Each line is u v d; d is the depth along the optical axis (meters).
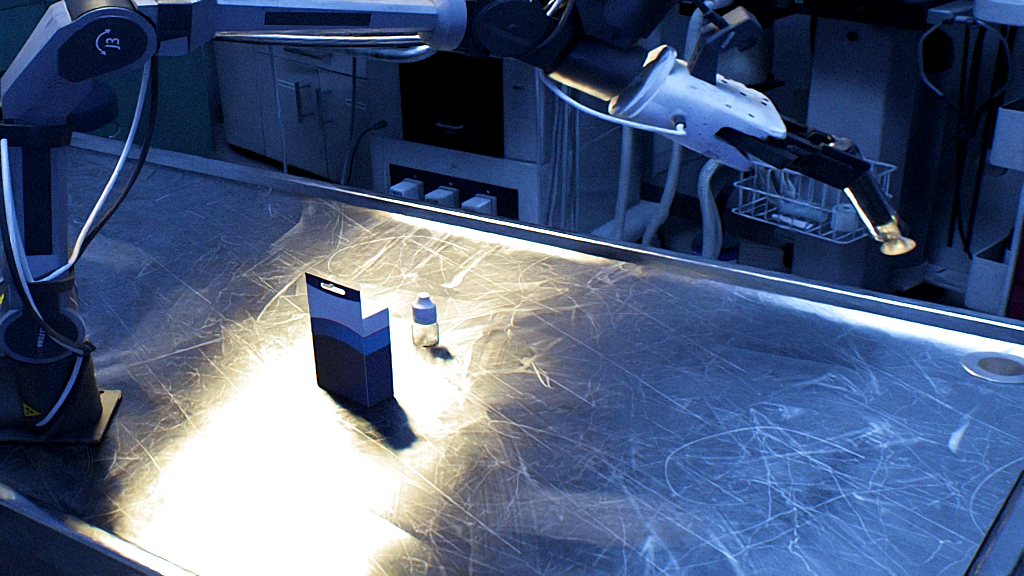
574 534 0.835
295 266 1.268
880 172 2.291
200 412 1.015
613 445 0.930
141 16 0.845
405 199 1.386
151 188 1.511
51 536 0.874
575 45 0.927
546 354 1.064
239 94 3.624
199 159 1.562
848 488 0.861
